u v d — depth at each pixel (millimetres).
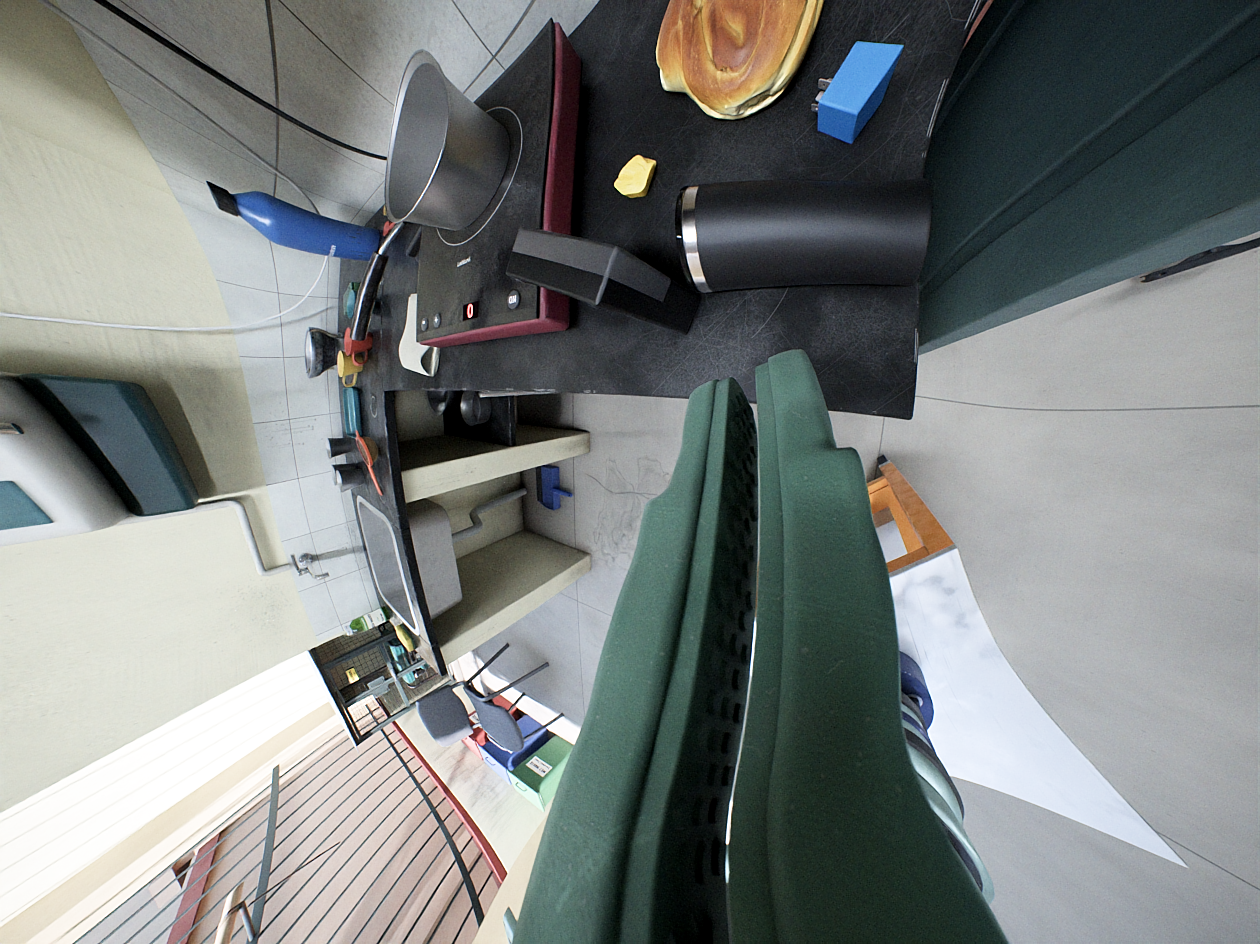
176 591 650
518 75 281
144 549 613
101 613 599
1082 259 173
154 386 595
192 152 480
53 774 615
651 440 1331
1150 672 648
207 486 663
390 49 318
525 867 1475
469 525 1542
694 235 210
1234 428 550
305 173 492
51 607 570
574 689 1947
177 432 620
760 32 179
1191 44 173
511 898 1384
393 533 826
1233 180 137
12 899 1550
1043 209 206
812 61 197
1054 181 217
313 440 898
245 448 718
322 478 939
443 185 277
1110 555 631
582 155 328
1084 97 214
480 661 2616
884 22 177
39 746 599
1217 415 553
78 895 1577
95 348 556
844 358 245
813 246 183
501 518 1711
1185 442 568
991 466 721
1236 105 145
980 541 759
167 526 627
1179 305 548
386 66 333
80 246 545
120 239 565
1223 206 136
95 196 552
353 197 571
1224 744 637
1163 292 552
